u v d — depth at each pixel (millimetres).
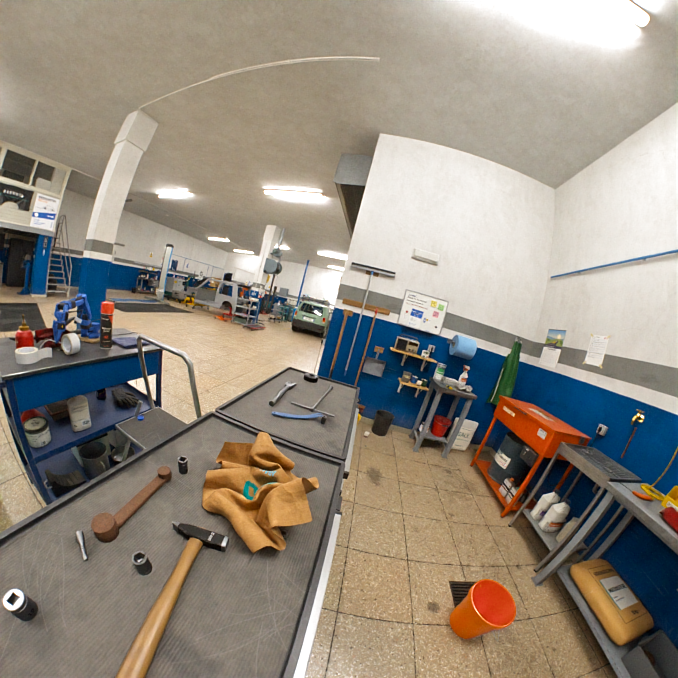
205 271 14115
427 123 1867
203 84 1552
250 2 606
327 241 8317
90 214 5513
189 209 6738
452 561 943
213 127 2457
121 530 199
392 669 359
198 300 8301
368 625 567
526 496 1386
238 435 569
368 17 748
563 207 1778
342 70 1381
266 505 309
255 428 613
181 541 234
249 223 7762
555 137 1205
